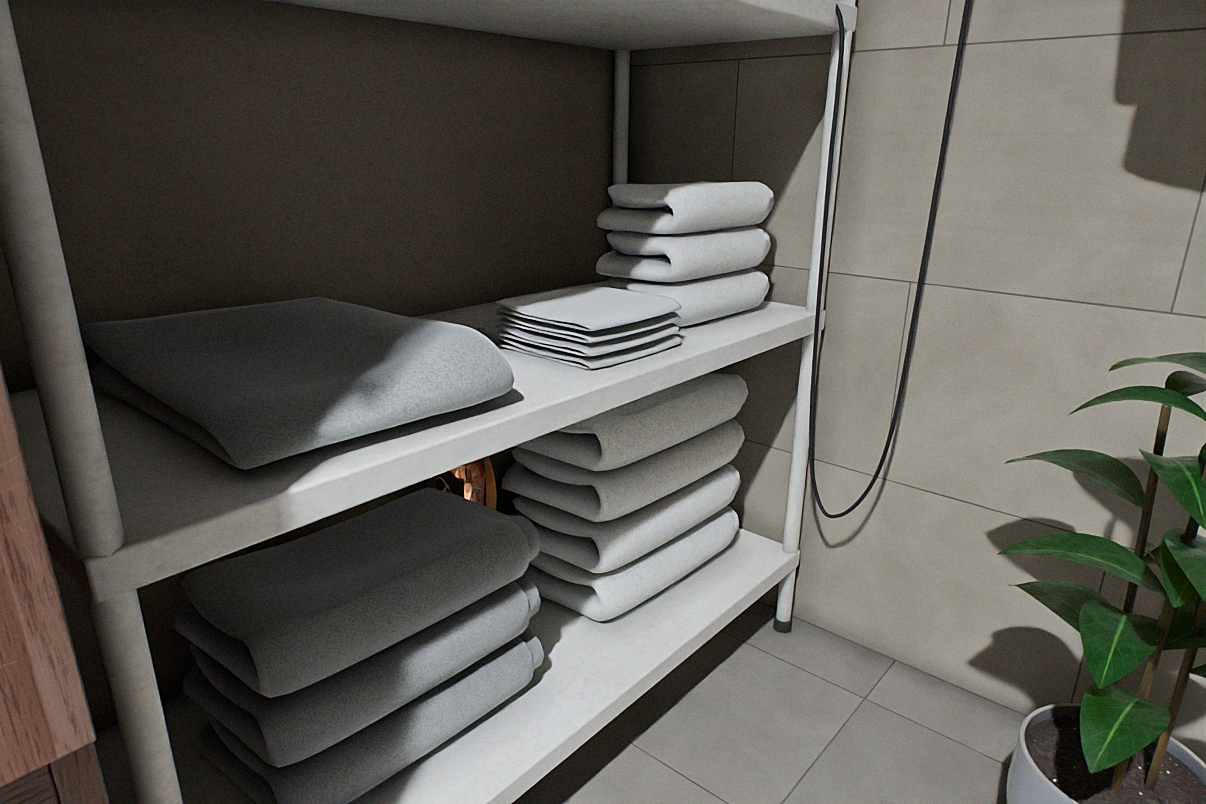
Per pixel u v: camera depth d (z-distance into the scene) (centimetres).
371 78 94.0
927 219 103.7
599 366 82.0
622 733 107.3
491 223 113.4
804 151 112.6
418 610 75.6
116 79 74.1
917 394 110.4
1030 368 99.9
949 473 110.1
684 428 105.5
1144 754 83.6
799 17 89.9
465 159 107.3
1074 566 102.2
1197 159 83.9
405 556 80.0
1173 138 84.8
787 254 118.3
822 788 98.5
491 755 83.4
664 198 94.1
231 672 74.6
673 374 86.2
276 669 66.5
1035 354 99.1
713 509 117.2
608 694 92.8
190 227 82.1
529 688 93.6
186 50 78.1
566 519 105.4
